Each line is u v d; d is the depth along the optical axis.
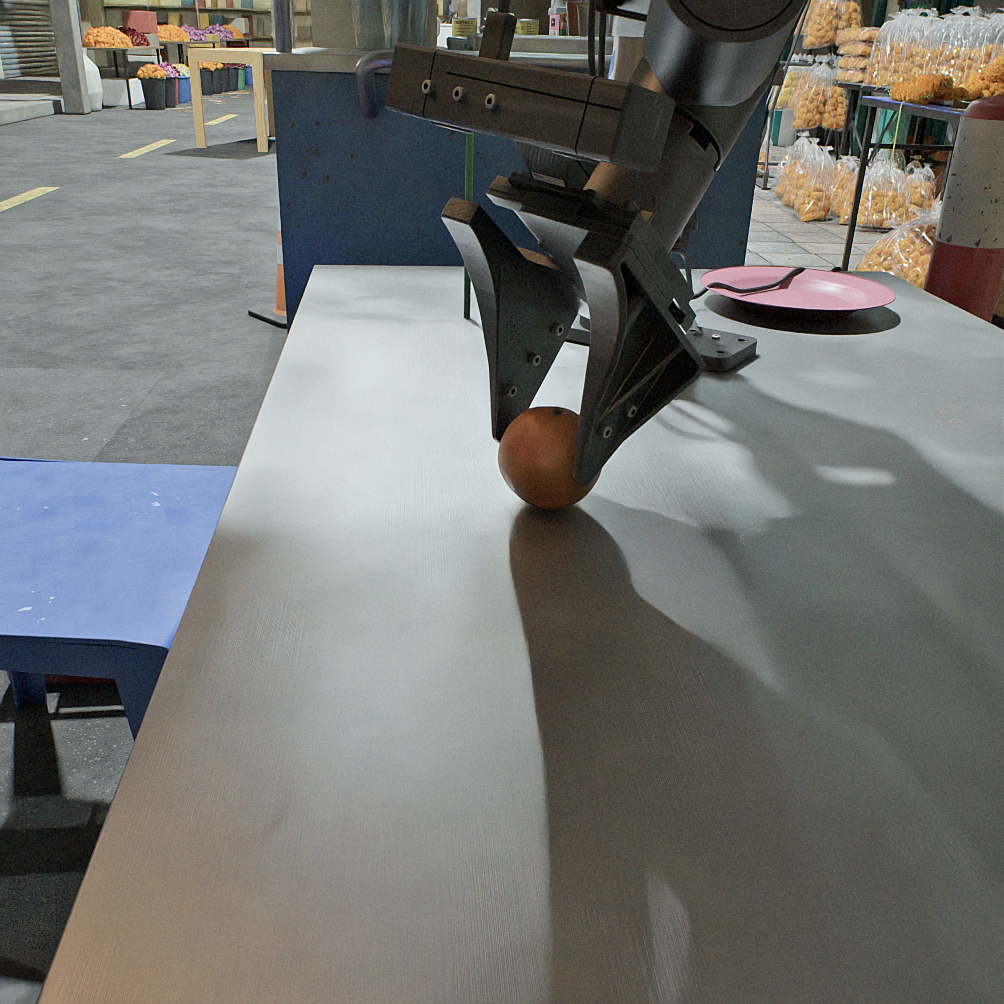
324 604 0.407
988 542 0.477
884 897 0.276
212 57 7.925
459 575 0.432
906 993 0.248
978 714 0.353
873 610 0.416
